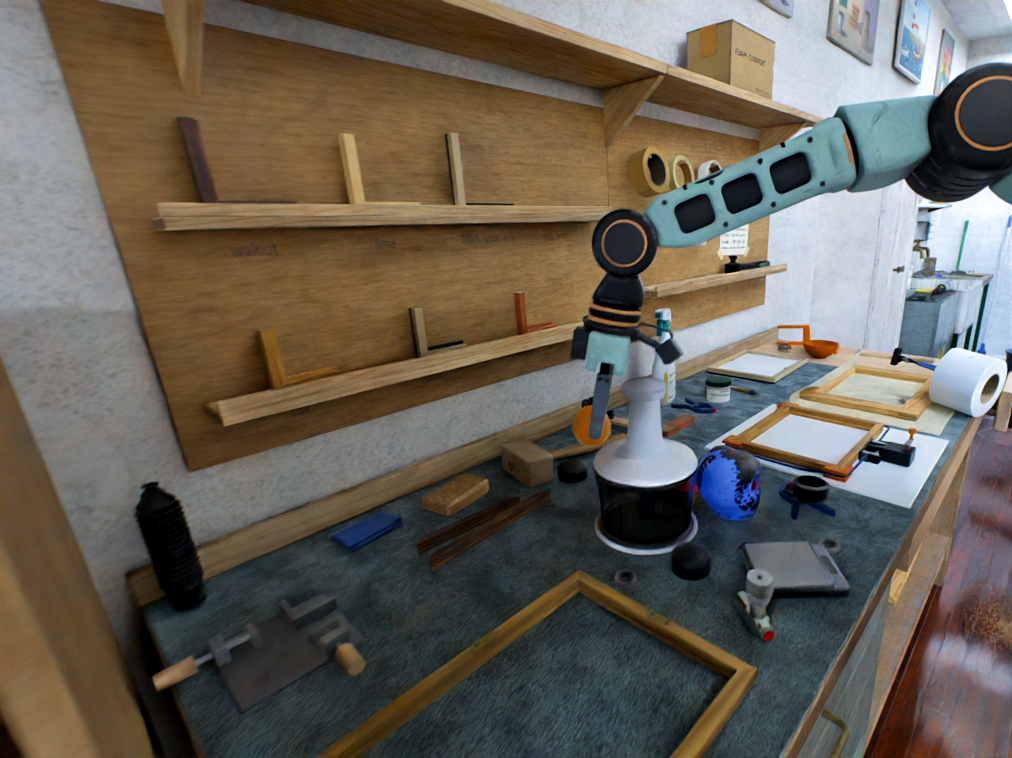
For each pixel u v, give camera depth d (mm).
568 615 684
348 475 956
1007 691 1531
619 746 511
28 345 628
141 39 641
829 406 1412
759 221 1957
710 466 872
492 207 982
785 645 627
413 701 549
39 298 628
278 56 748
